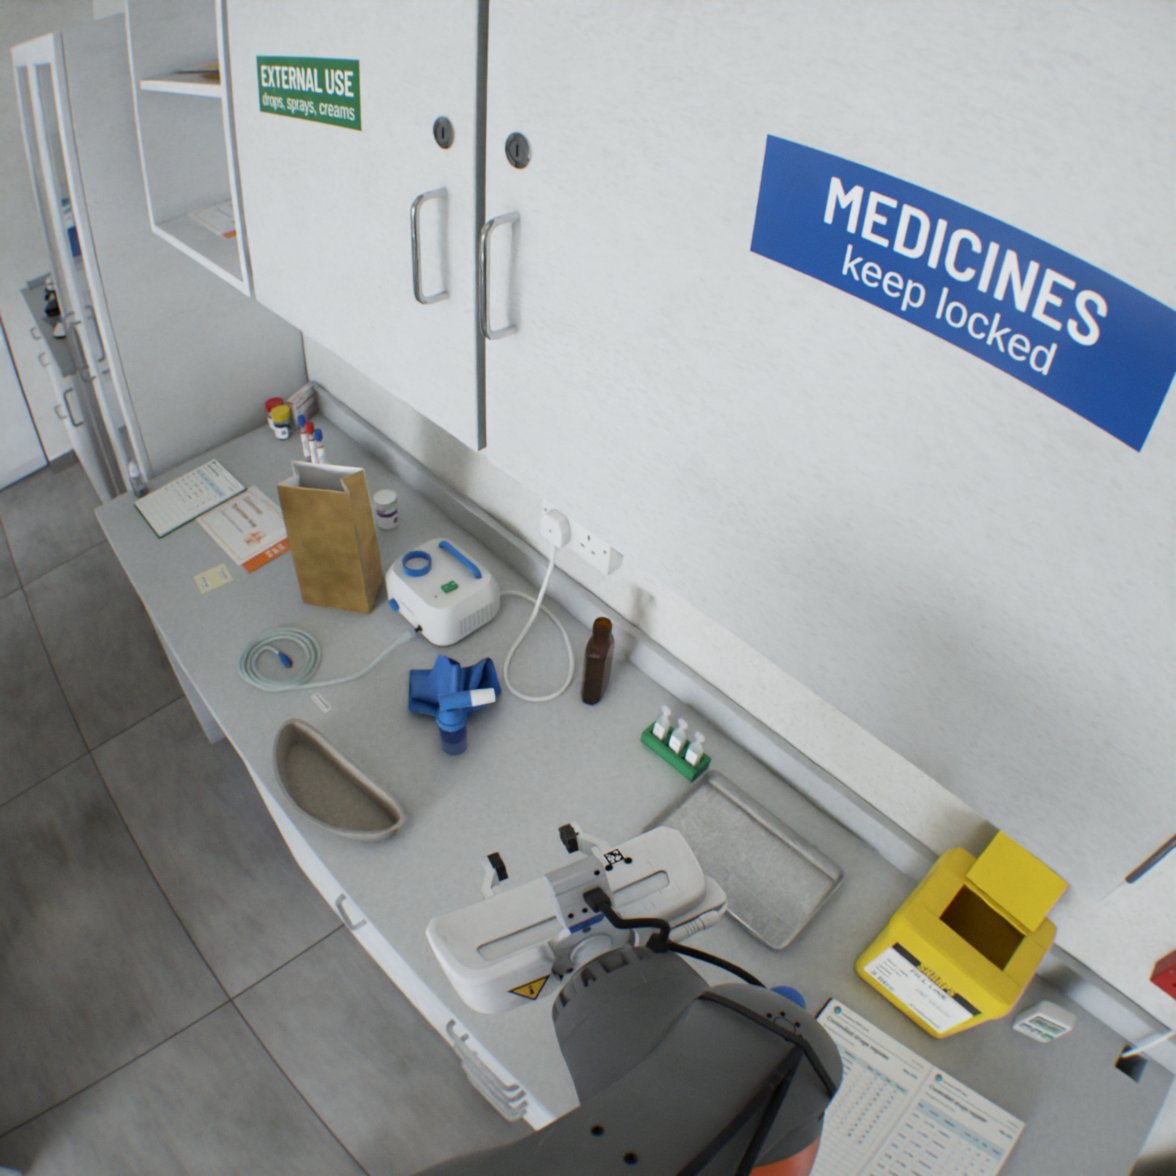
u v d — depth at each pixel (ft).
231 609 4.293
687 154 1.342
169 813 6.316
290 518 3.925
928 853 3.121
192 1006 5.019
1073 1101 2.277
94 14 6.585
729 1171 0.854
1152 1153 2.515
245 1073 4.679
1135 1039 2.400
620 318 1.694
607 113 1.421
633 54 1.296
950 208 1.024
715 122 1.259
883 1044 2.590
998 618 1.300
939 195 1.026
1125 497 1.007
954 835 2.994
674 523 1.883
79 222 3.851
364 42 1.842
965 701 1.438
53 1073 4.286
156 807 6.341
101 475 7.527
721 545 1.795
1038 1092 2.349
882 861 3.304
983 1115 2.280
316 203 2.448
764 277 1.364
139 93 3.456
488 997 1.517
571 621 4.368
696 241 1.437
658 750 3.720
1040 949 2.332
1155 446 0.931
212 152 4.040
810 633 1.703
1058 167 0.855
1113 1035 2.478
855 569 1.525
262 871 6.024
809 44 1.040
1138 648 1.080
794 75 1.094
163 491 5.015
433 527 4.888
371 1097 4.686
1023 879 2.487
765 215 1.290
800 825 3.462
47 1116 3.987
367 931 4.305
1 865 5.586
